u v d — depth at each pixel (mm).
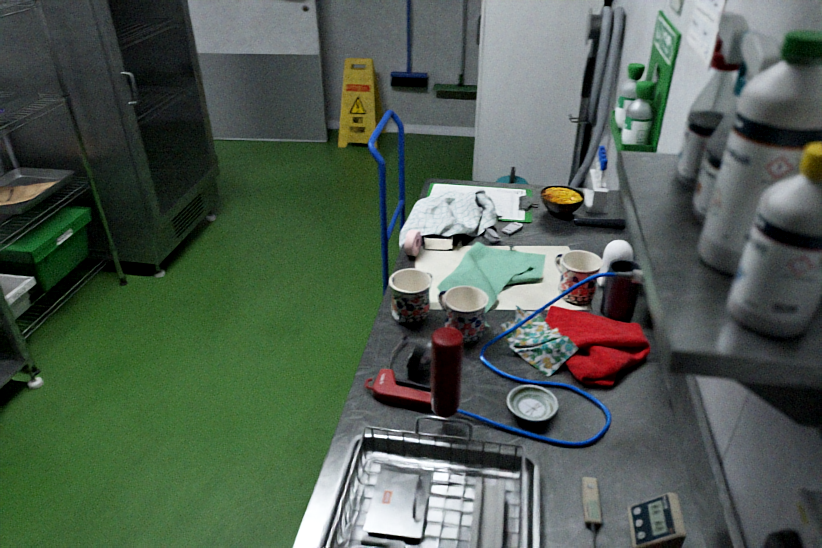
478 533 968
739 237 666
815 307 587
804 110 583
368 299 3049
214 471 2185
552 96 2910
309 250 3442
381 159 2190
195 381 2569
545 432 1163
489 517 991
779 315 586
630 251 1505
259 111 4685
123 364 2659
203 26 4383
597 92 2389
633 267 1436
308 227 3662
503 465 1094
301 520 2019
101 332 2844
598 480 1072
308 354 2707
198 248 3467
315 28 4329
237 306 3006
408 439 1118
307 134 4753
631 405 1220
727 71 811
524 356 1333
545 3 2703
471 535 949
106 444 2290
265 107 4664
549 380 1281
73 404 2462
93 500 2087
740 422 927
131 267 3306
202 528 1996
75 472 2185
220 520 2021
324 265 3311
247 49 4445
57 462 2222
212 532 1984
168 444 2288
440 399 1115
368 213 3806
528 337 1381
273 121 4719
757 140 616
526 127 3009
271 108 4665
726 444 973
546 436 1155
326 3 4574
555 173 3109
